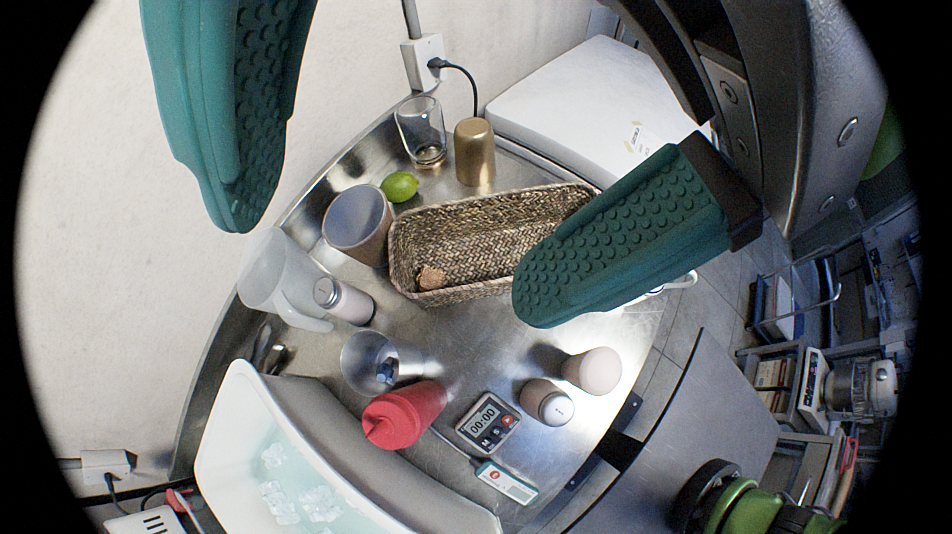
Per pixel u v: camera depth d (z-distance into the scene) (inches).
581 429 11.42
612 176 17.39
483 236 15.96
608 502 8.51
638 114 20.30
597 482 32.85
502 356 13.46
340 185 16.15
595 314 13.84
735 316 40.80
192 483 8.28
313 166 14.26
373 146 16.61
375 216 15.38
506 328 14.00
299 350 14.06
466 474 10.95
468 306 14.60
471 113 26.30
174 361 7.94
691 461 8.30
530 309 3.16
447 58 17.39
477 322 14.24
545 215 15.12
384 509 5.95
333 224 13.06
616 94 21.73
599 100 21.03
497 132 21.99
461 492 10.47
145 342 5.49
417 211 12.72
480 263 15.36
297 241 15.17
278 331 14.59
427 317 14.51
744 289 42.80
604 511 8.26
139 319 5.04
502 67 24.46
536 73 23.19
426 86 16.13
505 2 16.06
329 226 12.65
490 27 17.82
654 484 8.34
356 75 12.26
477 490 10.48
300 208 13.99
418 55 13.27
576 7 25.61
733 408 8.91
